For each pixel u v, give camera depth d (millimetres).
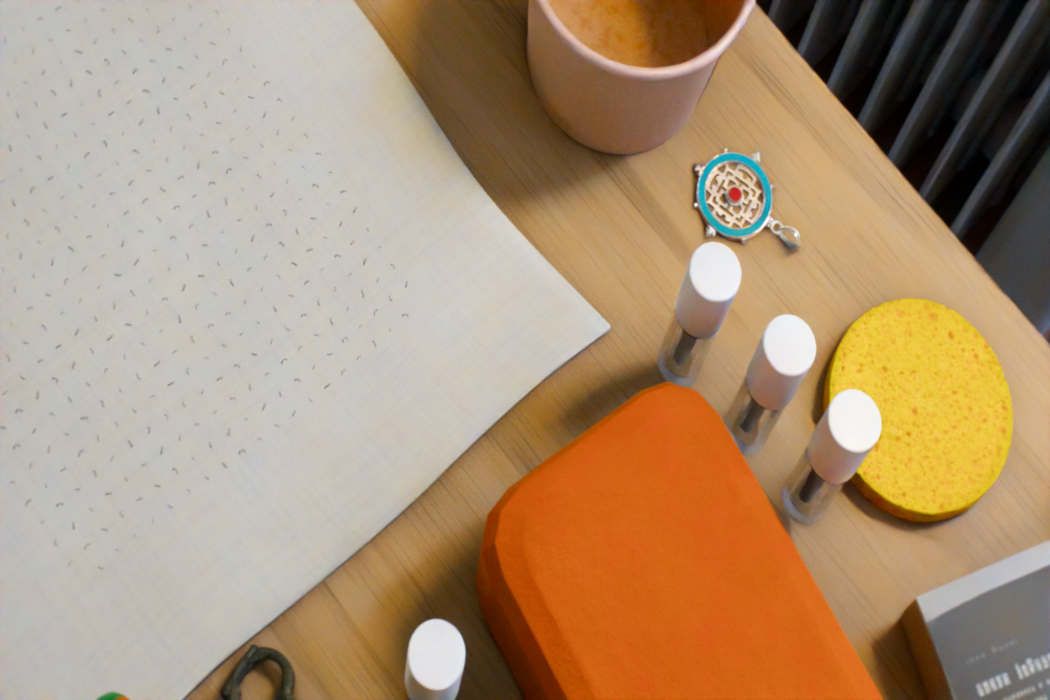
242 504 675
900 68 1594
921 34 1564
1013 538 709
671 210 738
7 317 690
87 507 670
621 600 621
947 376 717
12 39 726
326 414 690
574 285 723
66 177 711
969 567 703
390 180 724
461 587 679
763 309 729
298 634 667
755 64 764
